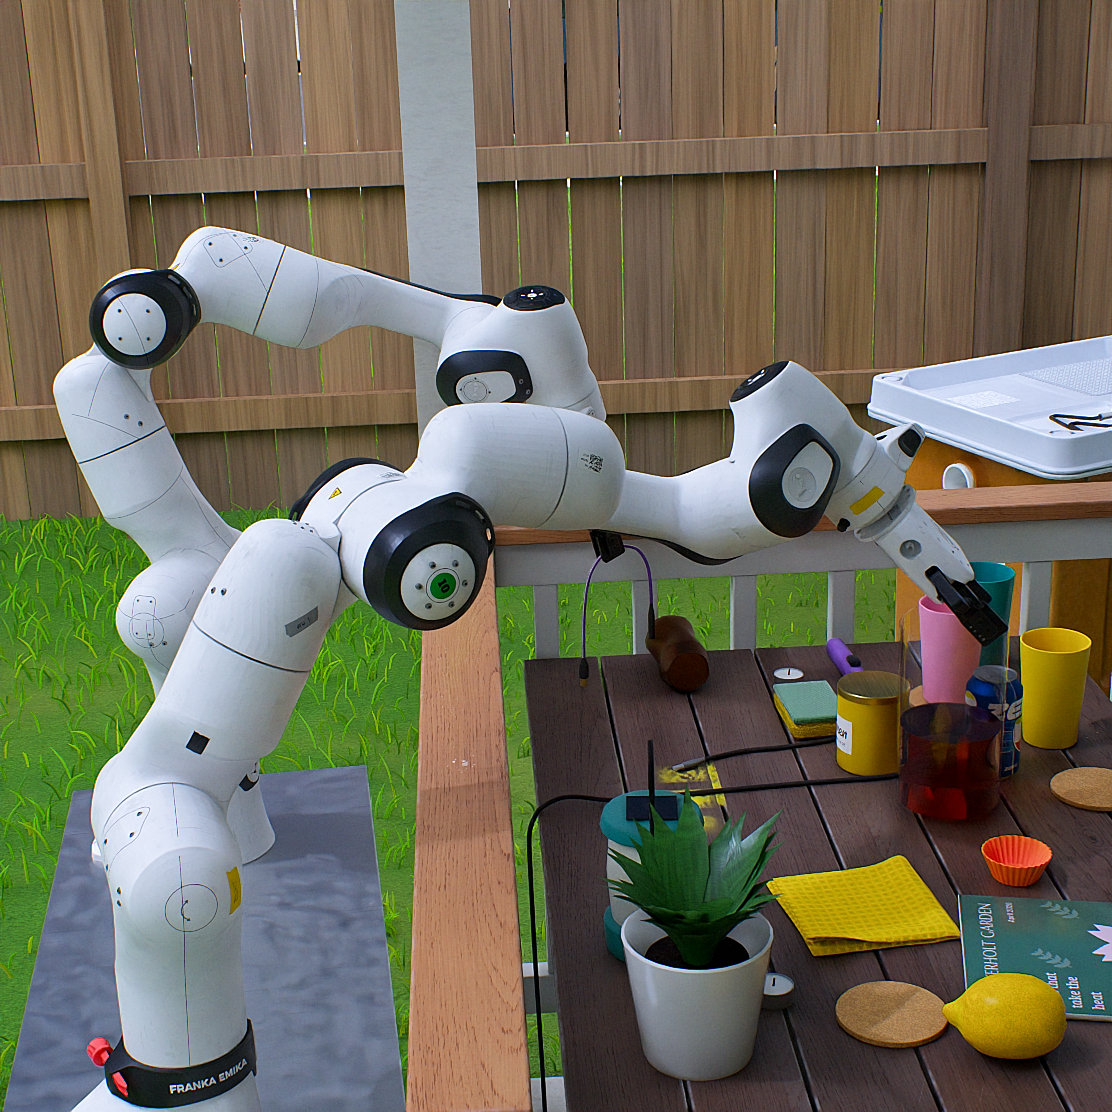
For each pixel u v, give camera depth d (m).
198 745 1.595
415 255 2.348
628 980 1.764
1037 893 1.892
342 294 2.188
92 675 4.319
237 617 1.569
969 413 3.953
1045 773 2.147
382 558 1.556
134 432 2.161
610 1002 1.730
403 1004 2.990
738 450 1.813
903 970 1.765
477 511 1.625
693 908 1.640
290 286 2.148
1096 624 3.983
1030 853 1.940
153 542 2.252
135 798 1.618
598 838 2.032
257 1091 1.748
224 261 2.138
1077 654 2.158
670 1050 1.604
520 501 1.642
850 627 2.572
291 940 2.134
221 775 1.661
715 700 2.370
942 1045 1.649
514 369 2.185
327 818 2.417
